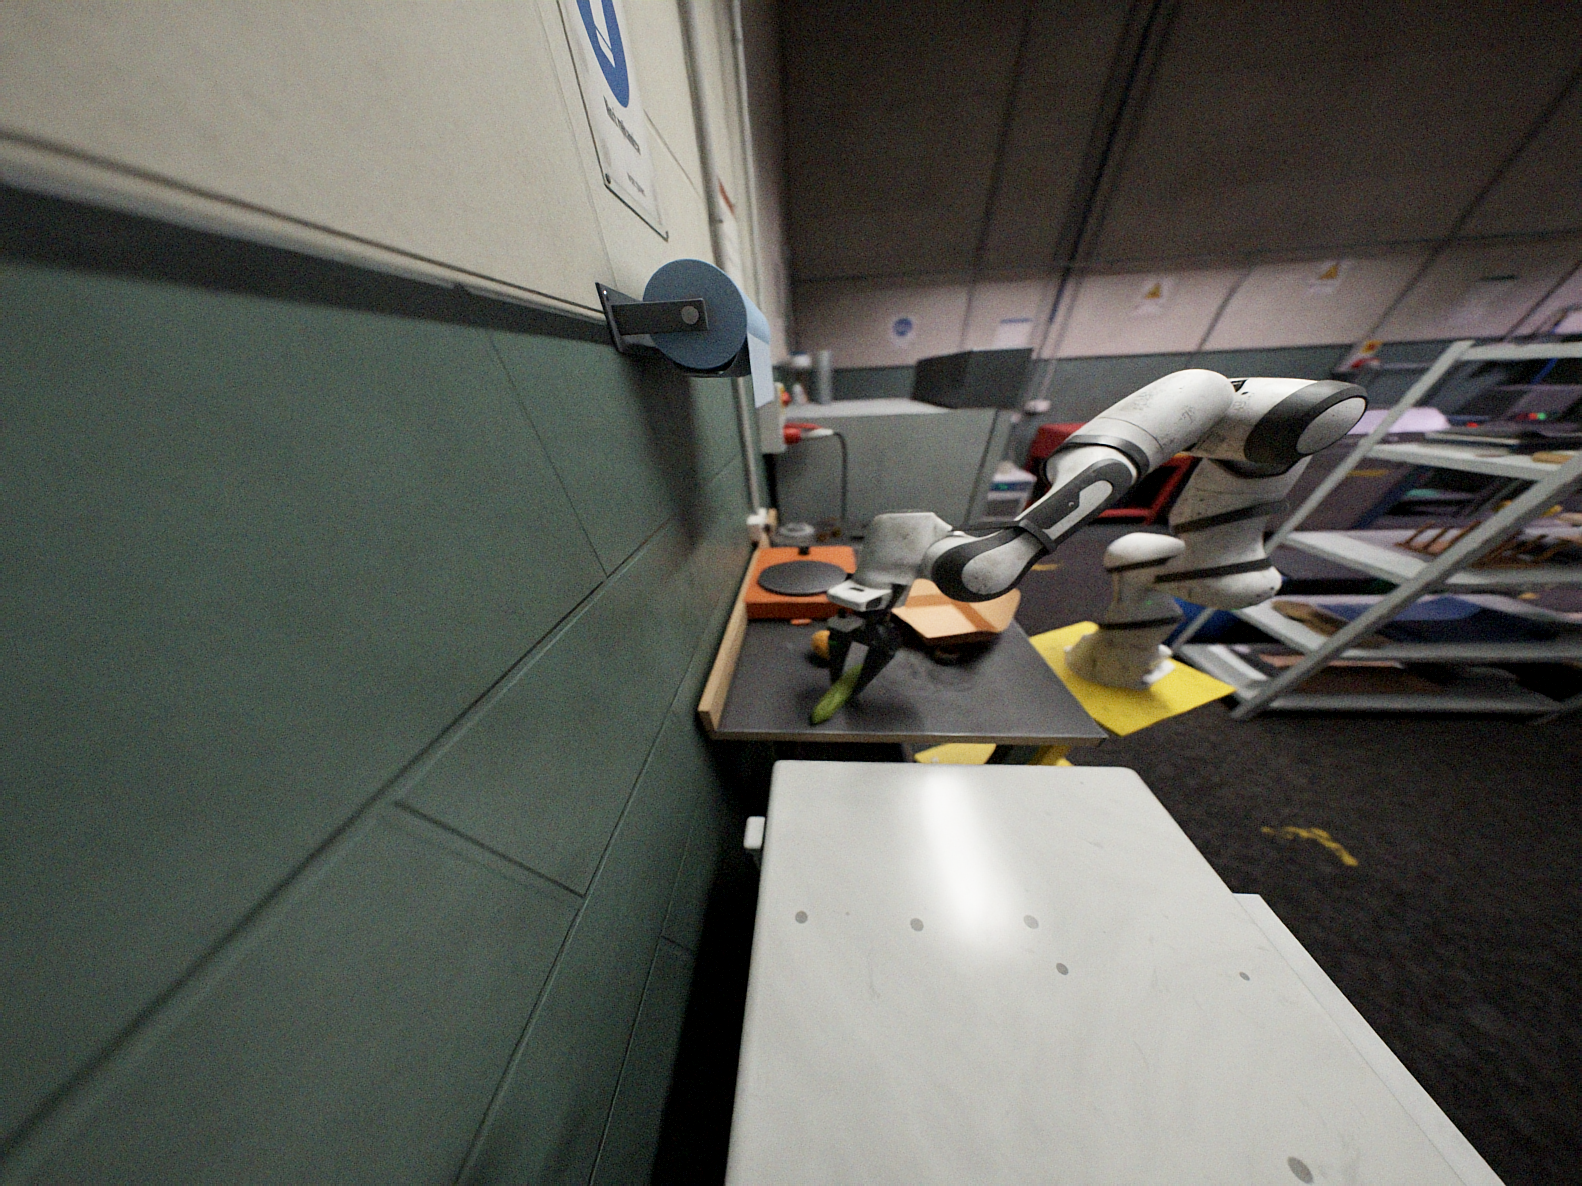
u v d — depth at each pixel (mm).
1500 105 2202
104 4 112
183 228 126
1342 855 1132
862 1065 337
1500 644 1305
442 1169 210
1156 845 480
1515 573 1099
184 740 126
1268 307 2849
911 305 2935
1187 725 1558
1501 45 2072
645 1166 448
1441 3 1997
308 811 156
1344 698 1508
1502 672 1511
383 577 183
